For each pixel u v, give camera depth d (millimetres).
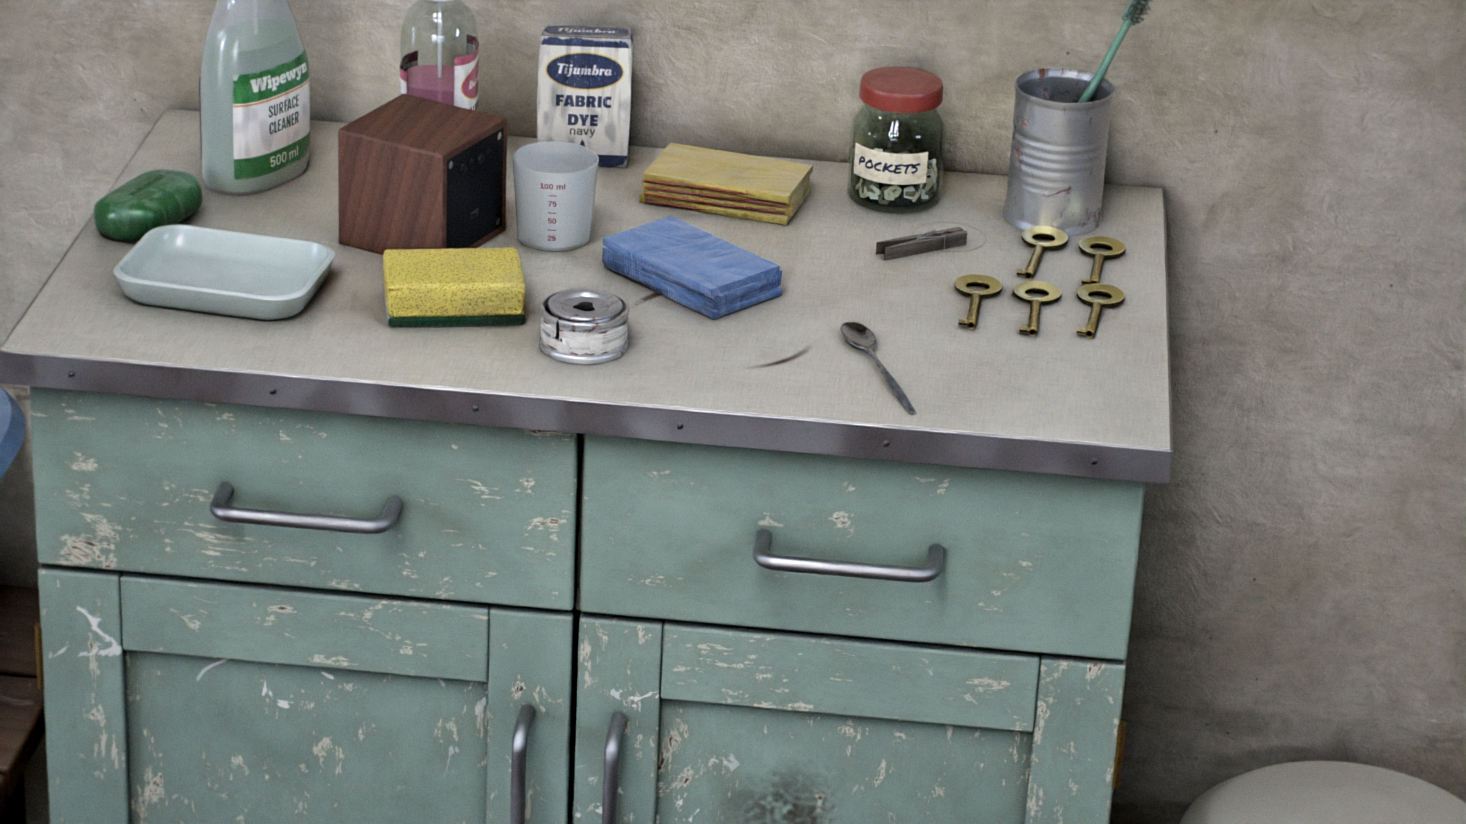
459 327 2370
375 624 2388
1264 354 2719
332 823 2472
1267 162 2650
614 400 2280
